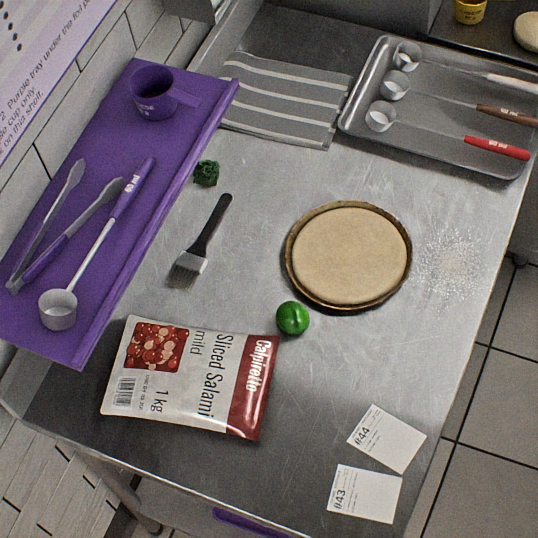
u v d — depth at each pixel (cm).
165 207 137.9
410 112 178.2
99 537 215.6
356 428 146.8
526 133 173.3
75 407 152.9
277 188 172.1
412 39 188.7
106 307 129.6
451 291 158.0
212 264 164.9
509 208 165.6
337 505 140.6
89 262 133.1
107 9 141.2
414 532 224.9
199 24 179.6
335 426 147.4
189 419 146.2
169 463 146.5
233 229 168.3
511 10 191.1
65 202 141.4
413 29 189.6
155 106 144.3
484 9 187.3
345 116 177.5
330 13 195.7
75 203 141.1
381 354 153.2
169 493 209.1
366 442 145.5
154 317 160.4
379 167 172.6
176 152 144.4
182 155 144.0
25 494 170.3
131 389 149.2
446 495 229.0
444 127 175.7
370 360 152.8
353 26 191.9
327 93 181.8
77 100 145.1
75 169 140.7
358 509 140.0
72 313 127.3
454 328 154.4
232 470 145.1
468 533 223.4
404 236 163.3
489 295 157.1
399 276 158.8
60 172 144.5
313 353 154.4
